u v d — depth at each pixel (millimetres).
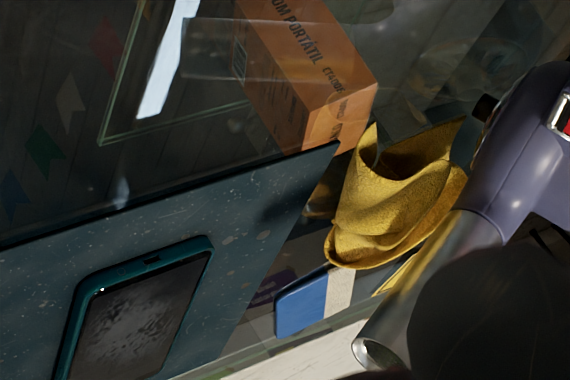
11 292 522
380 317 554
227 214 575
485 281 73
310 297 766
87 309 559
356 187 589
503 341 71
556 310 71
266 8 826
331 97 794
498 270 74
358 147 574
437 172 610
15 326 557
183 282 596
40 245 497
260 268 669
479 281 73
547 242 5098
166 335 651
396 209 629
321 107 790
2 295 520
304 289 744
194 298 654
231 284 666
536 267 73
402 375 89
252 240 624
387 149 616
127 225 526
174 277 584
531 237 5086
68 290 553
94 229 511
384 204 621
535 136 573
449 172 618
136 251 556
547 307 71
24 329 565
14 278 511
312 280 743
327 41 817
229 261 633
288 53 809
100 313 572
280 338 813
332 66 807
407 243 656
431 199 619
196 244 574
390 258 653
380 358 561
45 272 523
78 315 565
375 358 564
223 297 678
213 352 760
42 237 494
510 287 72
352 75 805
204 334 718
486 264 74
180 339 702
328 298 786
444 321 73
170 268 571
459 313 73
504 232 592
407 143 625
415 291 560
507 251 75
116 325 596
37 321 565
